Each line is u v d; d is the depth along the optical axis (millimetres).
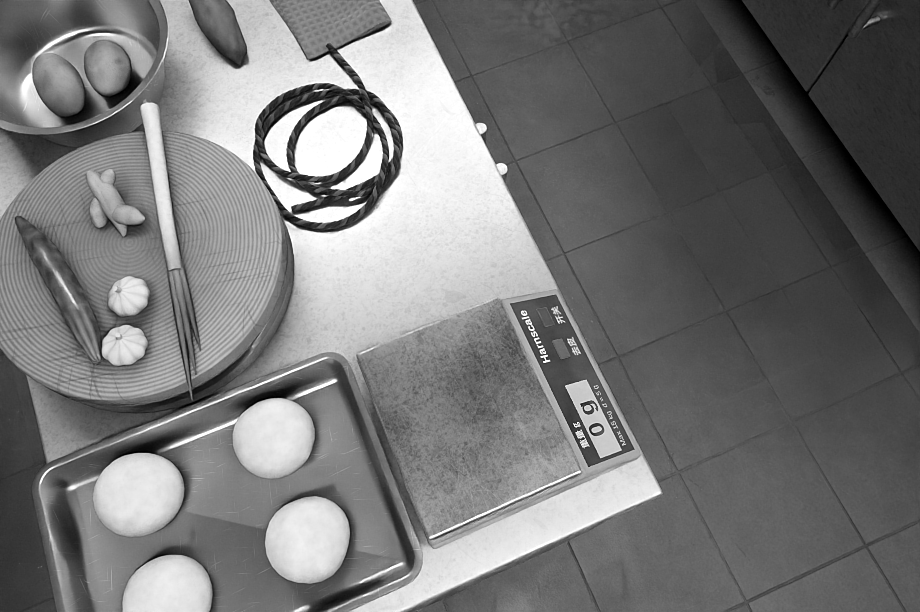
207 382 942
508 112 2078
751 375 1808
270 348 1006
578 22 2182
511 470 837
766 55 2133
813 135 2040
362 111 1125
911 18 1544
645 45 2151
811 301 1872
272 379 941
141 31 1169
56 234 981
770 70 2115
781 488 1716
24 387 1820
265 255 966
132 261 967
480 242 1057
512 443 847
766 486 1717
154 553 915
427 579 902
